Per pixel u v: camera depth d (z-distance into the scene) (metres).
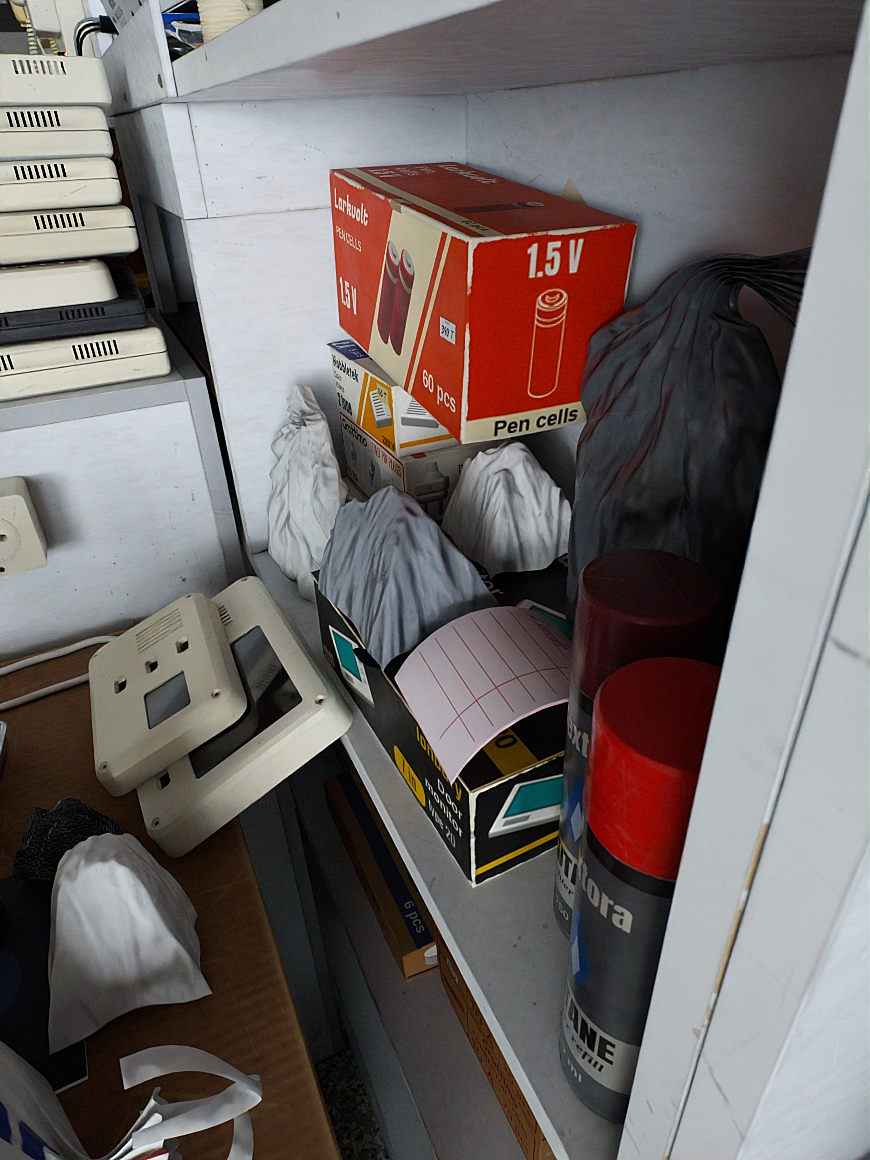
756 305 0.389
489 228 0.392
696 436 0.342
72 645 0.665
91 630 0.701
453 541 0.553
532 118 0.520
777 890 0.131
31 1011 0.389
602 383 0.412
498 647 0.386
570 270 0.405
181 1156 0.323
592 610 0.259
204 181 0.540
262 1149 0.336
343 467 0.698
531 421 0.455
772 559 0.113
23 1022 0.385
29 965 0.411
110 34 0.769
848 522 0.099
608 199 0.471
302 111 0.546
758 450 0.321
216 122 0.526
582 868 0.241
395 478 0.573
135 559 0.687
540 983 0.342
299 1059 0.368
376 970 0.747
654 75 0.411
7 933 0.428
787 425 0.104
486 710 0.355
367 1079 1.117
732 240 0.392
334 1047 1.232
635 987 0.241
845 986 0.139
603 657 0.262
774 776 0.125
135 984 0.373
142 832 0.492
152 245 0.827
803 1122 0.179
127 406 0.621
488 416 0.441
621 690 0.216
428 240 0.417
